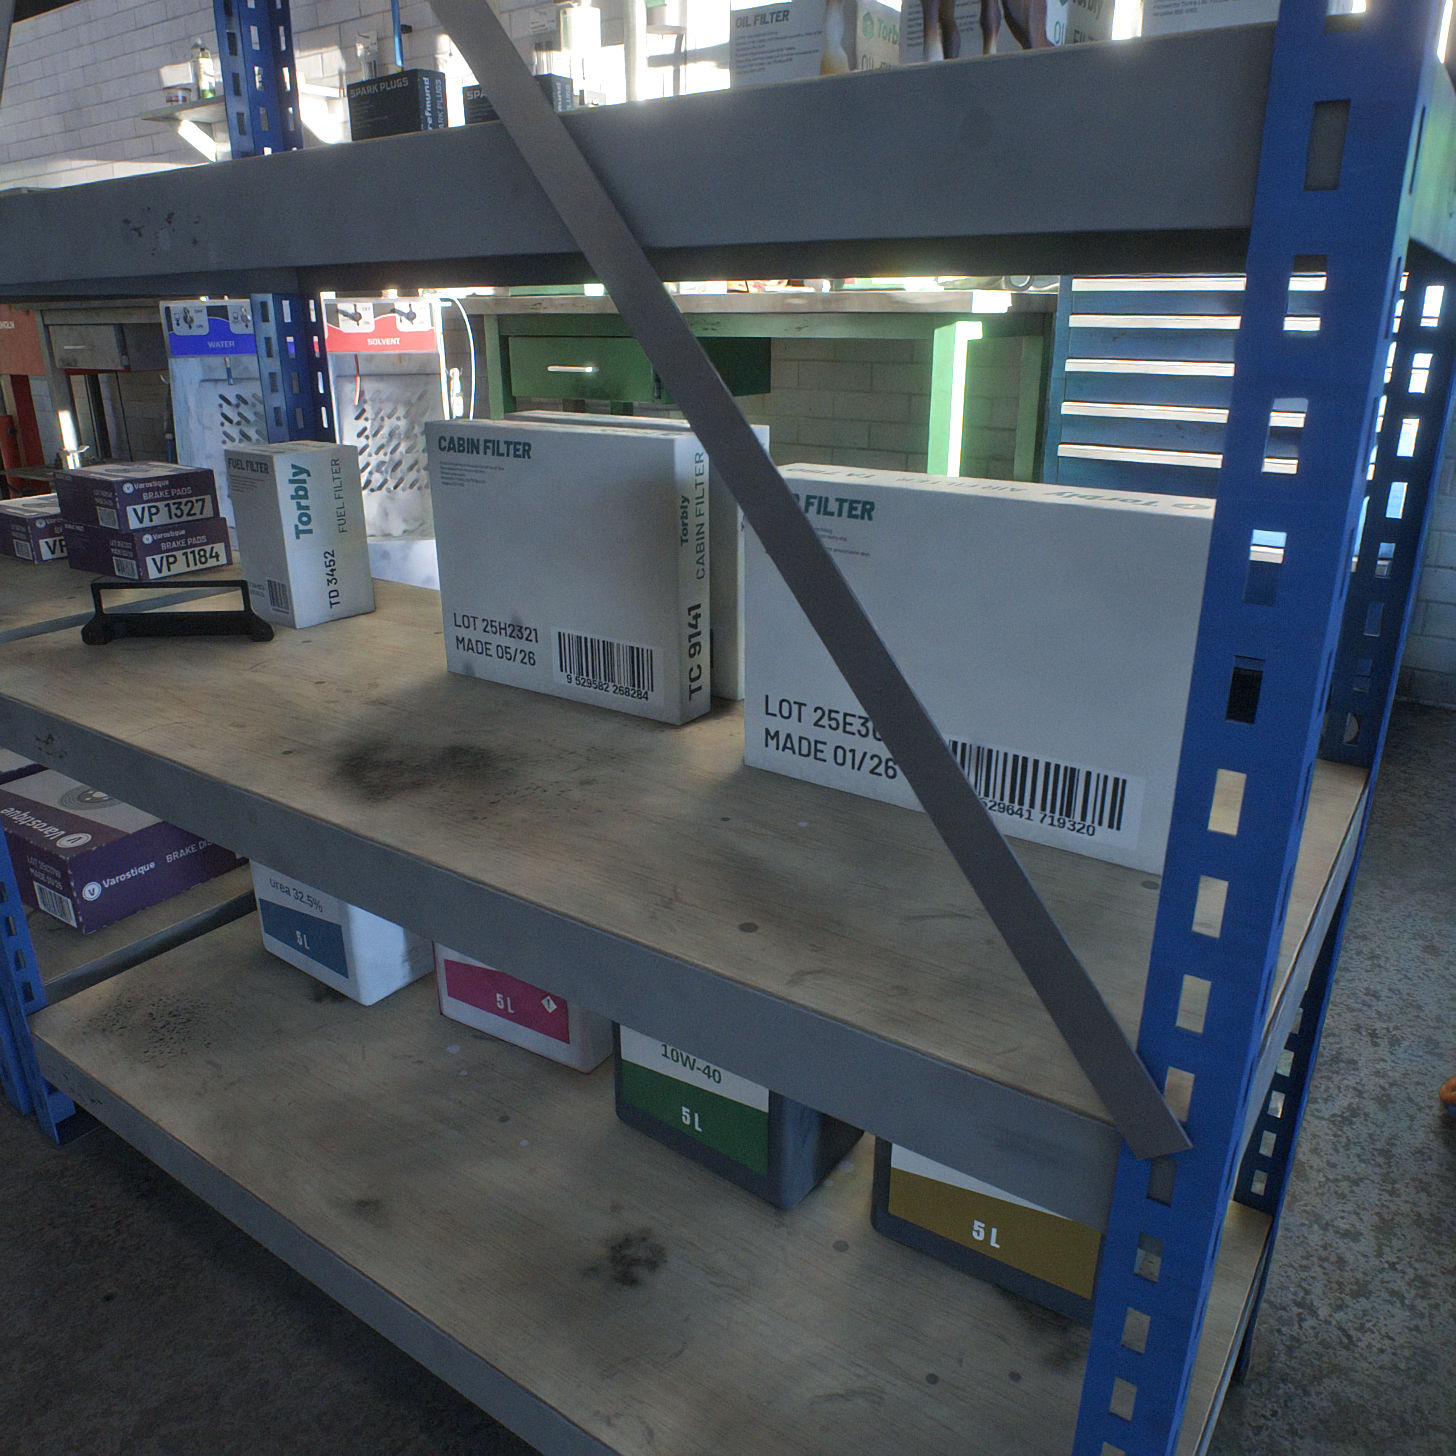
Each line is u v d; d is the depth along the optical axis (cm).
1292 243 30.3
